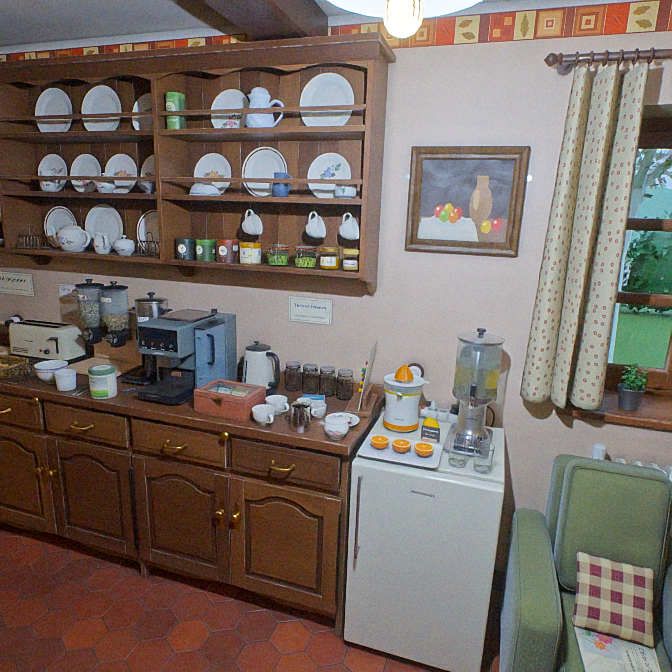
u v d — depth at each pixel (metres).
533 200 1.946
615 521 1.683
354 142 2.096
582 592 1.616
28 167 2.597
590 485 1.703
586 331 1.897
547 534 1.846
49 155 2.579
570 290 1.876
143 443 2.140
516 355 2.098
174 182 2.273
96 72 2.143
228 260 2.203
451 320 2.150
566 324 1.893
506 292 2.054
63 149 2.563
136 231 2.535
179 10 2.016
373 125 1.880
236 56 1.925
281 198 2.025
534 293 2.021
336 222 2.198
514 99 1.888
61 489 2.370
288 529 2.007
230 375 2.386
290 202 2.018
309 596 2.047
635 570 1.608
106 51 2.376
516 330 2.075
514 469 2.211
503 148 1.909
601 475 1.702
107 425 2.182
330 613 2.060
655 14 1.698
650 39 1.718
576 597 1.630
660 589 1.668
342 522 1.941
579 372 1.935
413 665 1.949
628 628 1.537
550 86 1.842
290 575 2.057
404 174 2.075
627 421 1.989
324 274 2.041
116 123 2.398
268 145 2.216
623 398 2.049
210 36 2.201
